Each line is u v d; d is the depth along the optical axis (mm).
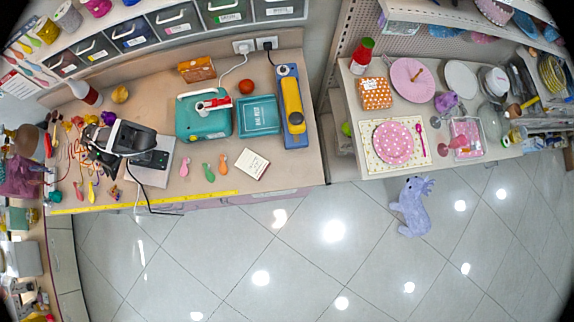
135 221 1922
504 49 1009
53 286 1387
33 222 1414
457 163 1097
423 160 1095
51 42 569
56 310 1350
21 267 1156
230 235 1912
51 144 1048
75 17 538
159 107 1109
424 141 1107
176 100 981
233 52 1111
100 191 1054
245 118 1049
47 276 1391
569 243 1844
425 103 1139
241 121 1048
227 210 1938
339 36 1012
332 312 1826
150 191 1055
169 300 1832
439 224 1916
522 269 1832
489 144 1112
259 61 1139
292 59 1140
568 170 1932
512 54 1042
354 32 979
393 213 1932
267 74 1128
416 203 1640
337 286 1856
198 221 1926
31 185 1403
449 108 1098
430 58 1178
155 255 1885
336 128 1450
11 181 1170
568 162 1922
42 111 1130
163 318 1807
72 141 1091
